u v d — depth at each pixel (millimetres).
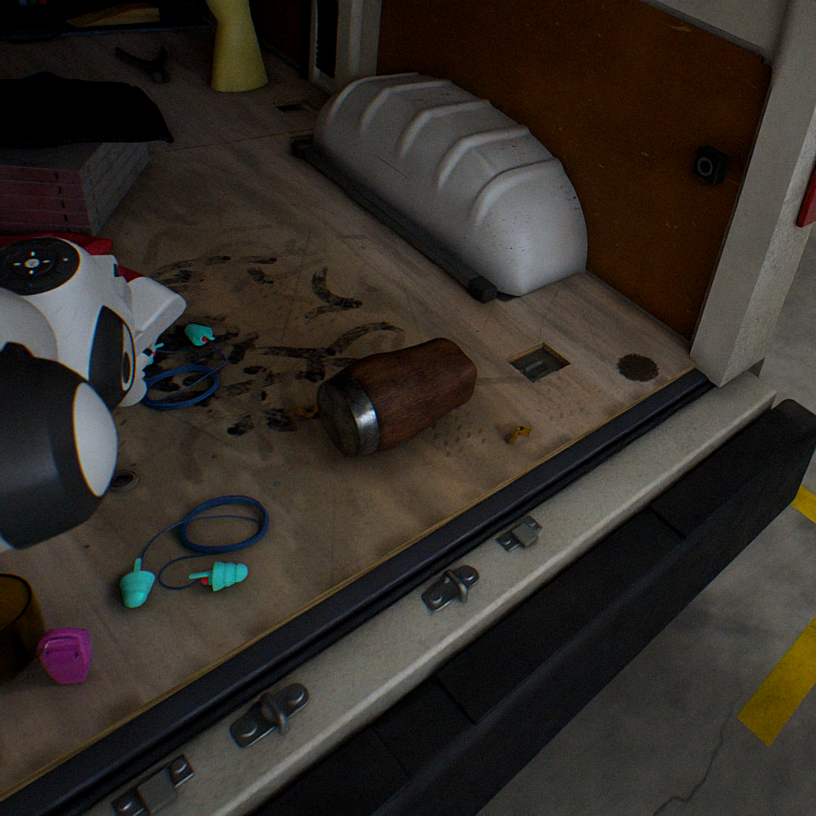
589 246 1565
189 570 869
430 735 847
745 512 1304
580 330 1407
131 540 882
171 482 956
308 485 998
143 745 731
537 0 1491
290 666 828
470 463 1090
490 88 1639
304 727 799
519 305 1428
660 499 1198
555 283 1516
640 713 1460
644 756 1397
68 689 744
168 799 714
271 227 1453
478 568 999
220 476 979
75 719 725
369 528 966
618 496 1153
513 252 1443
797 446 1393
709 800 1361
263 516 946
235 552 899
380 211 1543
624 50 1391
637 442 1257
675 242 1426
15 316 513
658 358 1392
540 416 1200
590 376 1307
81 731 718
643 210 1456
